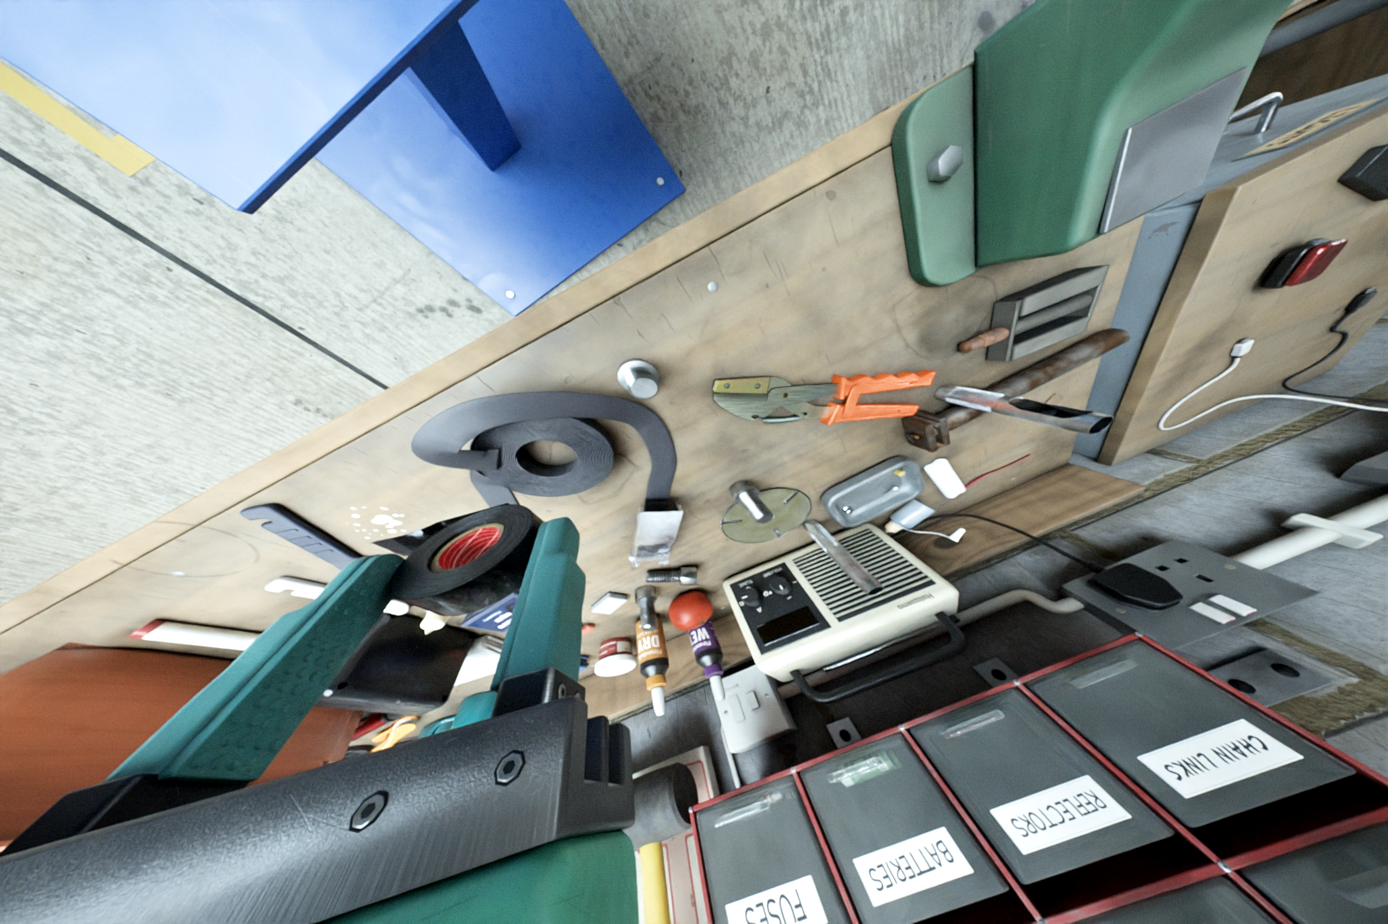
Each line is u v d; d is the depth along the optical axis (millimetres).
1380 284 349
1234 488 392
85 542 1016
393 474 250
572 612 97
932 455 397
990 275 264
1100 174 162
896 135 188
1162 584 312
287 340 825
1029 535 407
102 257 672
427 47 212
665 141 762
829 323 257
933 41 763
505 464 241
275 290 763
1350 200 268
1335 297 345
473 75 487
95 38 180
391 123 645
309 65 201
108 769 244
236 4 184
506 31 610
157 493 977
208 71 194
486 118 575
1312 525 324
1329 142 231
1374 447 366
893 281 248
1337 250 268
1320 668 270
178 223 668
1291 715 259
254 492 234
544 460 273
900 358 294
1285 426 420
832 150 190
